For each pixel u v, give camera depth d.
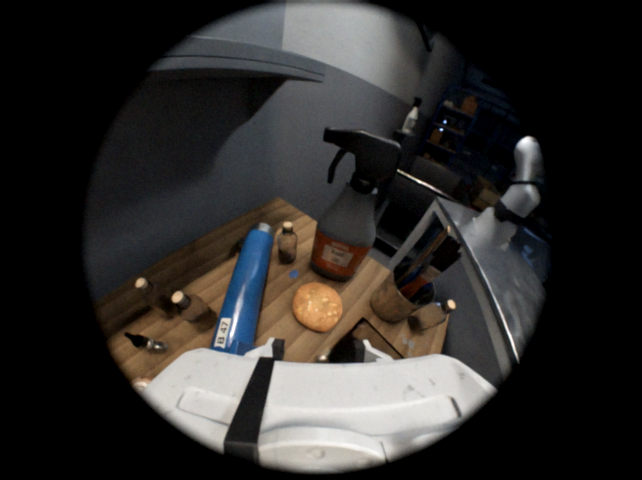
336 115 0.512
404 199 1.125
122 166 0.166
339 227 0.237
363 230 0.230
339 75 0.403
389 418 0.052
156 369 0.164
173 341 0.199
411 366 0.084
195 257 0.317
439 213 0.619
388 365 0.089
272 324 0.254
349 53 0.368
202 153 0.265
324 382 0.077
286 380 0.078
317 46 0.292
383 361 0.103
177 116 0.194
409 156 2.181
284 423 0.052
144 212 0.228
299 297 0.276
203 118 0.229
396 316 0.252
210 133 0.255
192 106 0.203
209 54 0.102
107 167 0.149
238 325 0.195
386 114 0.805
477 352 0.950
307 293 0.281
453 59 1.366
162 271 0.278
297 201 0.638
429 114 1.828
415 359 0.091
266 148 0.376
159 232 0.270
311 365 0.093
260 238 0.308
